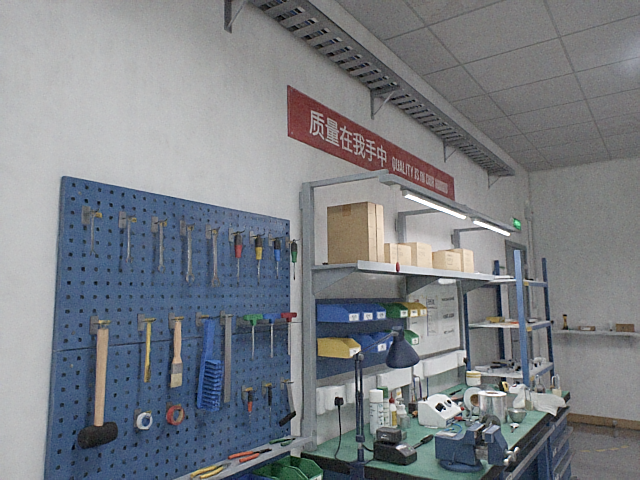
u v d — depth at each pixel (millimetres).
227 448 1790
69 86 1433
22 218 1300
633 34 3152
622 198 5916
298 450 2156
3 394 1234
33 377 1292
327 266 2178
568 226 6201
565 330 5931
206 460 1707
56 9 1423
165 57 1726
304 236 2262
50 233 1355
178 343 1599
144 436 1518
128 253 1474
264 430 1956
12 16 1324
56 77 1405
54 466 1298
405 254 2588
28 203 1315
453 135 3809
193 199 1777
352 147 2745
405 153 3331
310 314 2205
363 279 2741
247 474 1849
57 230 1371
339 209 2320
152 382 1554
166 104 1712
